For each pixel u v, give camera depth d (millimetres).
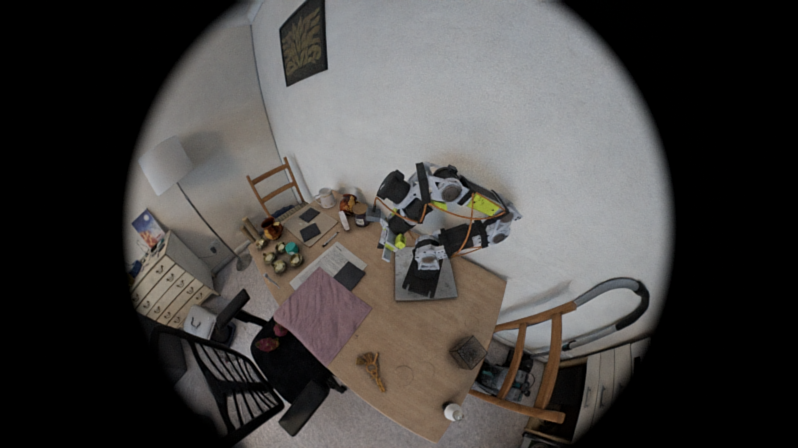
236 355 397
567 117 204
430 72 334
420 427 248
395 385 344
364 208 754
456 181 296
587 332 407
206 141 709
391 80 408
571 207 307
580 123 189
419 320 497
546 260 444
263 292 1154
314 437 437
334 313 494
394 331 468
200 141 658
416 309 525
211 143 760
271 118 1085
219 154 875
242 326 883
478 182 472
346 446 431
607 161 178
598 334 326
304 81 594
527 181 367
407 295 545
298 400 295
